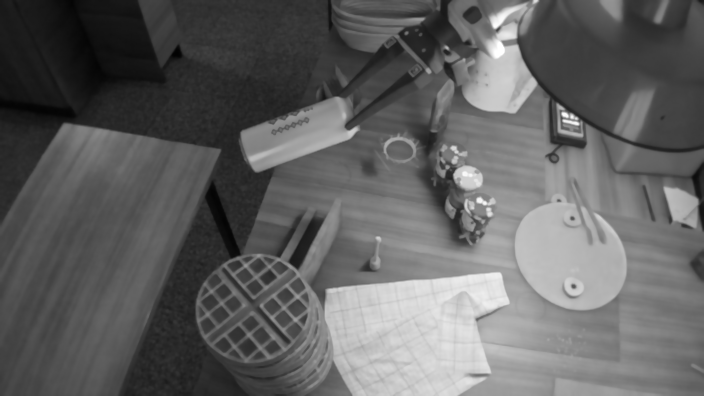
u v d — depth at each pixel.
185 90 2.670
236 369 0.684
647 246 1.032
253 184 2.315
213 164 1.436
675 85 0.468
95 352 1.104
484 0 0.638
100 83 2.713
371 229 1.049
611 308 0.949
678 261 1.010
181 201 1.360
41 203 1.346
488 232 1.049
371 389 0.860
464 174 0.982
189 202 1.359
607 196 1.212
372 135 1.196
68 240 1.278
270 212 1.069
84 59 2.524
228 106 2.600
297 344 0.691
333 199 1.090
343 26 1.290
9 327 1.121
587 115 0.527
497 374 0.877
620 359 0.887
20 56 2.182
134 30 2.397
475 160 1.159
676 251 1.025
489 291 0.969
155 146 1.472
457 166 1.013
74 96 2.510
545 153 1.288
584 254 1.021
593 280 0.986
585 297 0.964
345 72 1.322
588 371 0.876
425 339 0.914
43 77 2.290
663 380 0.857
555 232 1.051
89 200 1.356
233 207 2.241
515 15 0.766
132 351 1.112
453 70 0.720
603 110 0.514
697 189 1.256
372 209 1.078
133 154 1.454
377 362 0.888
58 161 1.436
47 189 1.375
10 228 1.293
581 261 1.011
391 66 1.339
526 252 1.023
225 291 0.728
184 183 1.395
